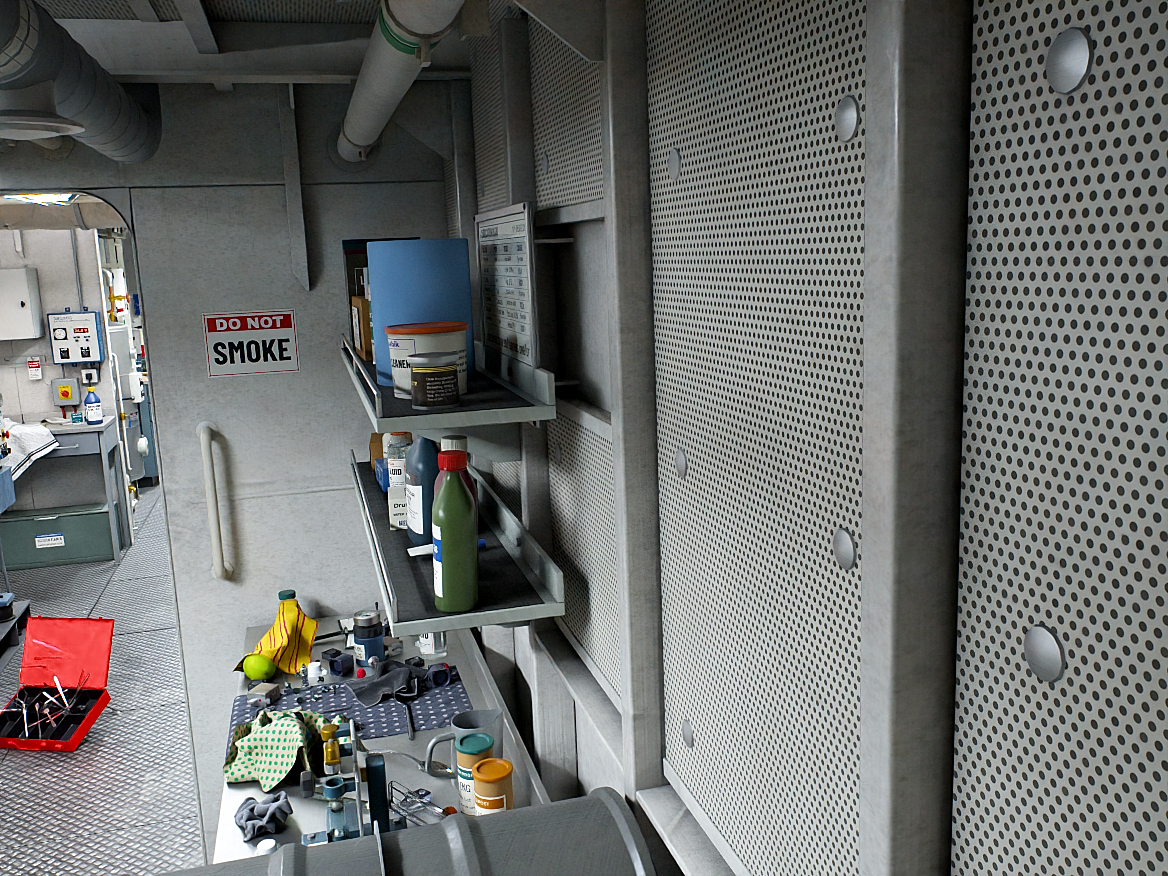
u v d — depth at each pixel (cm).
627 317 112.4
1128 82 46.5
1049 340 52.9
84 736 396.3
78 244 640.6
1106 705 51.2
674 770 118.6
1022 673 57.2
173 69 196.5
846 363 73.0
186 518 254.1
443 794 175.4
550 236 164.2
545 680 176.3
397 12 106.2
